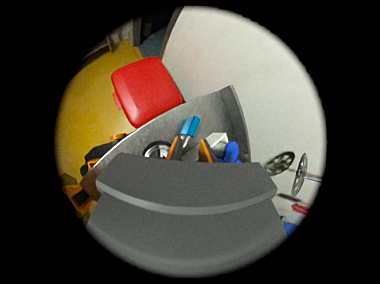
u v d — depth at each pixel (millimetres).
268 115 190
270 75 109
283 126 155
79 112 374
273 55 58
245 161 314
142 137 152
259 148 288
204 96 208
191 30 134
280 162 208
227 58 171
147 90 327
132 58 601
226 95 222
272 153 235
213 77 274
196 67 293
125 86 268
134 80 283
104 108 602
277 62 64
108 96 598
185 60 299
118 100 282
